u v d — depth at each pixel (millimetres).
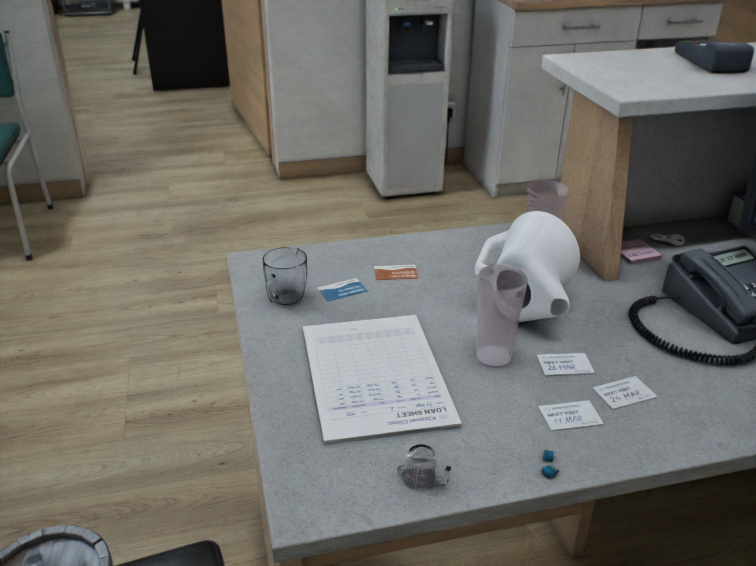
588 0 3115
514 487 1020
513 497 1004
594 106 1444
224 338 2563
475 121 3662
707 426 1127
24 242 2969
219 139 4184
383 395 1171
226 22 4359
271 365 1245
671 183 1662
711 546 1836
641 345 1302
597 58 1565
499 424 1127
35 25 3099
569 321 1364
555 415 1142
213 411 2243
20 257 3028
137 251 3079
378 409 1143
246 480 2008
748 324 1313
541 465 1055
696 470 1062
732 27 4709
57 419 2207
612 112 1347
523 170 3486
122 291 2815
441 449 1081
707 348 1297
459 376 1225
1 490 1971
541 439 1100
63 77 3357
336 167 3750
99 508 1922
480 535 1859
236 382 2361
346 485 1020
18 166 3379
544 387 1202
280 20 3327
